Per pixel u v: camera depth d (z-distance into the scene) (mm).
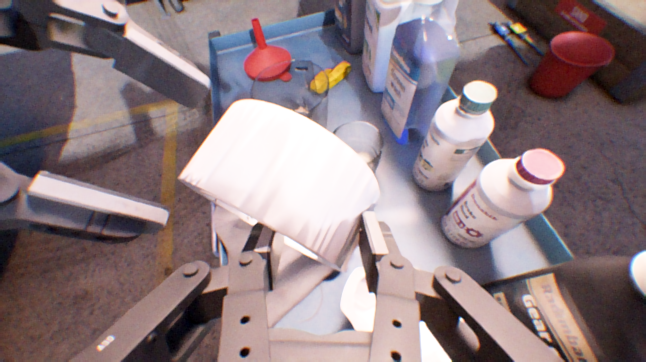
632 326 174
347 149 123
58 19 109
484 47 1835
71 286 1307
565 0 1630
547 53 1453
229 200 107
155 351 76
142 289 1264
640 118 1442
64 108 1970
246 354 65
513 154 1413
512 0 1966
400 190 445
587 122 1463
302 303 375
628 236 1165
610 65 1493
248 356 62
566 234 1193
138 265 1324
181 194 1502
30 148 1808
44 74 2205
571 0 1599
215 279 98
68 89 2076
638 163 1320
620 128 1424
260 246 109
